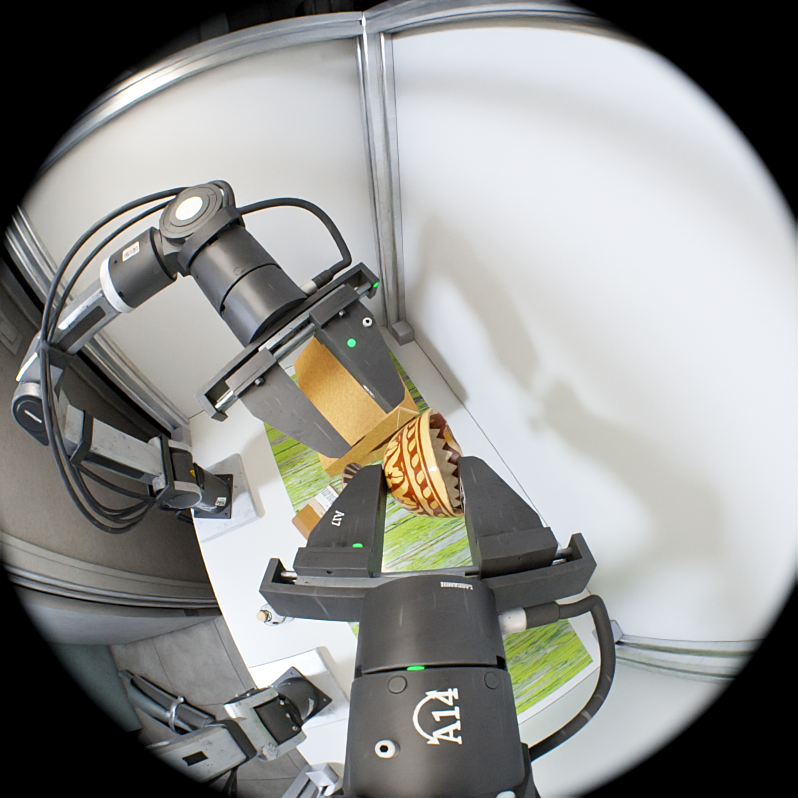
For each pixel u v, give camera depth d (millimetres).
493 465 564
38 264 183
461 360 552
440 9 111
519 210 264
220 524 497
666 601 244
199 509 496
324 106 302
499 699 62
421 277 541
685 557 211
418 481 175
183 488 382
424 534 505
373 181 433
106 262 160
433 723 53
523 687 347
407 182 414
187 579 767
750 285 97
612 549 338
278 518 524
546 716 290
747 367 119
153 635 827
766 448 113
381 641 84
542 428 408
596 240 204
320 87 273
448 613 89
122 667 712
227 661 863
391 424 476
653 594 268
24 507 260
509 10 89
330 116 320
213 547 490
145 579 556
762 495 118
